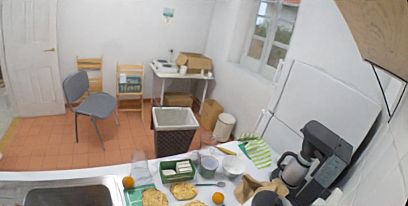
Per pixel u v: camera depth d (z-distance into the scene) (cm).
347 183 37.2
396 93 33.8
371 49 20.9
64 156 144.1
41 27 135.6
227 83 245.6
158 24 233.7
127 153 178.6
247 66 238.4
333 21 101.4
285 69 85.8
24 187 35.2
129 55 237.2
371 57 26.9
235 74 228.7
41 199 40.2
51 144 150.2
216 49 262.9
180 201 54.4
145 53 248.0
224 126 218.2
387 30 9.7
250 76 204.0
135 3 201.3
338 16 95.8
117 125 218.2
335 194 33.2
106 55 219.4
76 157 149.5
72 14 165.1
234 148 88.2
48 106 184.9
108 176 55.8
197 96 327.2
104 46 211.4
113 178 55.8
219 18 247.9
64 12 157.5
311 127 55.0
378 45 16.1
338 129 58.8
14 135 133.0
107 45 213.0
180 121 188.2
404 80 21.6
